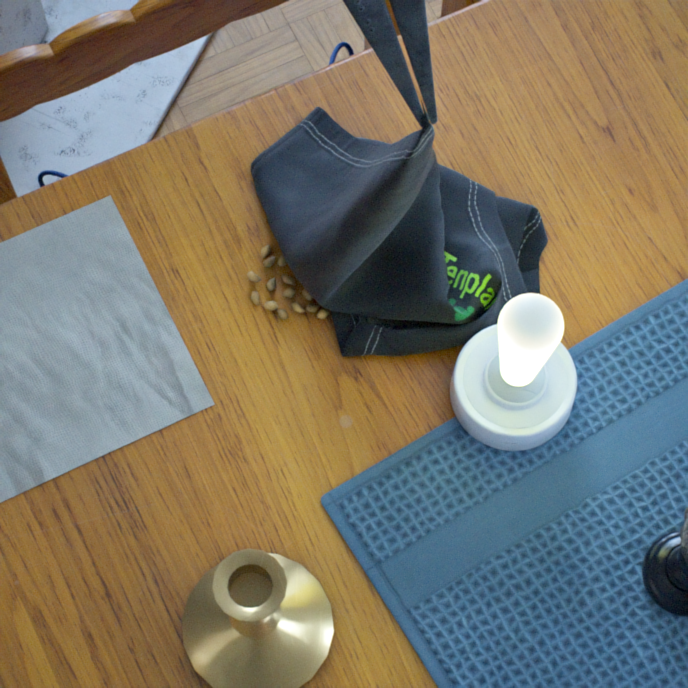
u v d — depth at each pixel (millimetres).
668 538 1144
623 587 1147
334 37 2145
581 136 1258
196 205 1239
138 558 1155
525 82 1272
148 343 1204
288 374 1198
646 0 1295
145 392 1192
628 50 1281
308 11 2157
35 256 1225
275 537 1160
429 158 1099
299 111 1264
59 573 1152
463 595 1145
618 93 1269
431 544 1156
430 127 1063
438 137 1257
